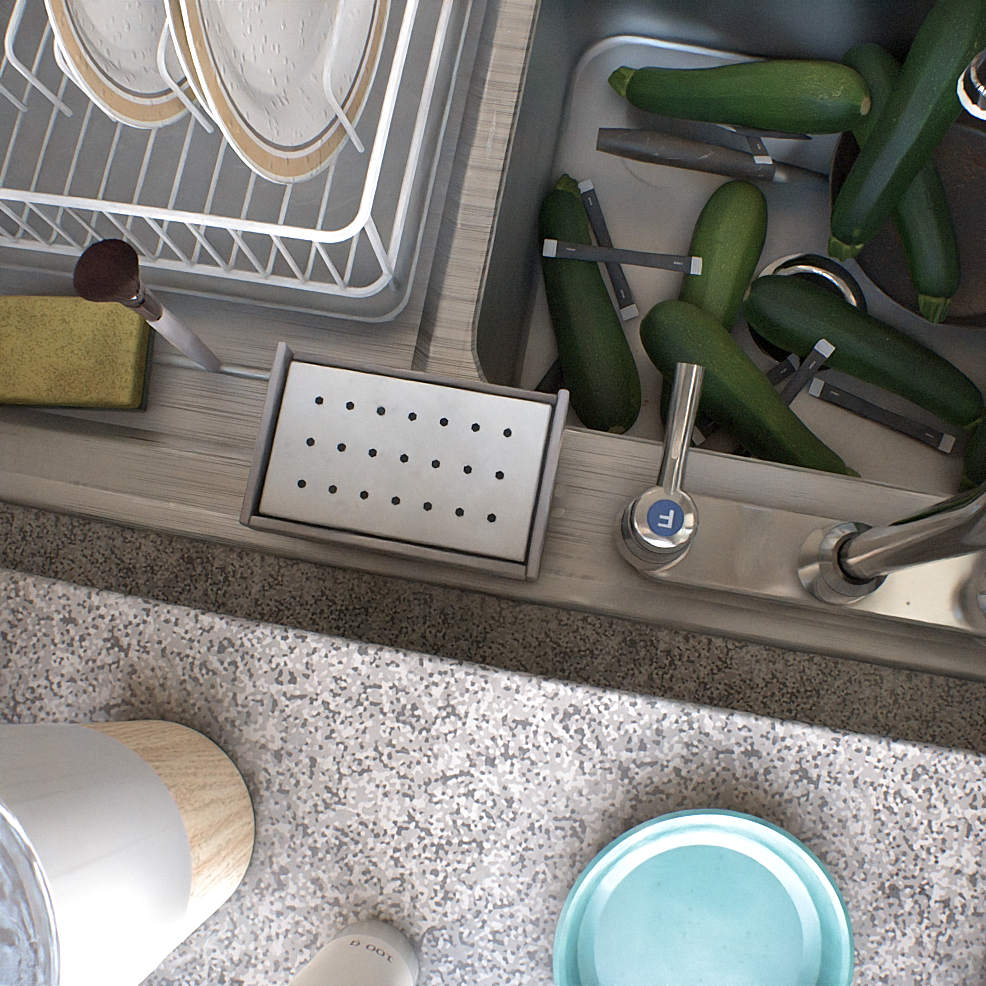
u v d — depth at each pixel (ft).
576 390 2.500
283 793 1.292
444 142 2.158
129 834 0.868
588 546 2.027
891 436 2.627
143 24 1.872
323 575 2.049
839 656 1.986
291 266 1.913
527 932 1.260
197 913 1.063
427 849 1.277
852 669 1.987
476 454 1.723
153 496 2.073
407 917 1.268
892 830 1.256
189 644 1.318
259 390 2.111
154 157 2.165
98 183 2.163
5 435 2.102
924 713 1.971
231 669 1.312
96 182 2.164
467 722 1.293
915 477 2.613
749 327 2.670
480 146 2.131
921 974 1.233
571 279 2.554
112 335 2.035
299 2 1.811
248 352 2.122
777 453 2.477
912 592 1.939
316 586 2.047
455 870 1.272
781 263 2.686
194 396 2.116
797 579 1.951
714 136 2.739
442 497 1.716
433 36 2.171
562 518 2.035
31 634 1.328
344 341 2.116
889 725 1.971
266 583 2.052
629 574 2.018
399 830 1.281
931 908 1.242
